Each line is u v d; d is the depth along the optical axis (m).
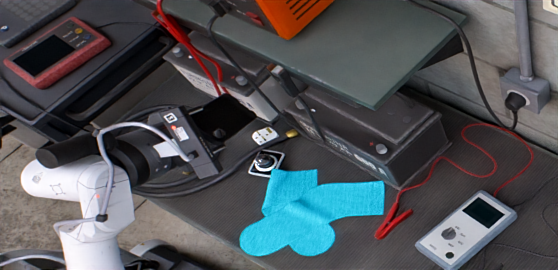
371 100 1.151
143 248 2.249
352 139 1.448
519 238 1.489
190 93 1.732
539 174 1.560
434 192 1.555
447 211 1.531
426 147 1.525
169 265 2.191
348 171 1.596
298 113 1.489
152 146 1.035
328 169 1.602
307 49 1.212
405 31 1.217
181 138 1.007
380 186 1.567
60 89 1.688
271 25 1.172
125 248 2.461
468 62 1.429
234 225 1.548
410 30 1.217
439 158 1.591
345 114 1.466
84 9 1.810
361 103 1.163
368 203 1.550
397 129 1.439
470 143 1.606
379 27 1.225
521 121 1.559
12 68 1.688
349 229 1.525
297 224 1.534
